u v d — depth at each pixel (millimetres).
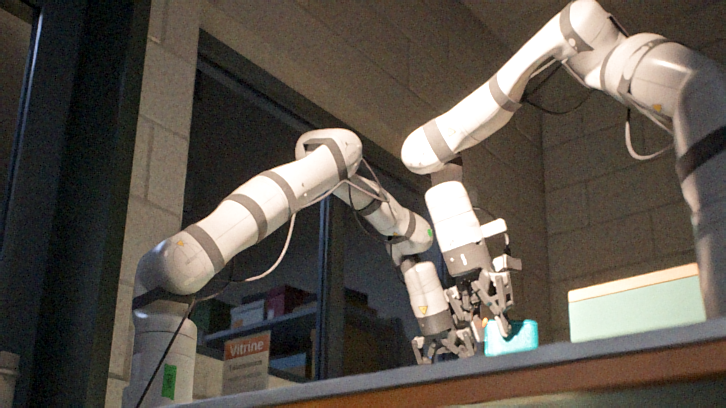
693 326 630
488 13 3469
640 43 1041
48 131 2025
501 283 1400
